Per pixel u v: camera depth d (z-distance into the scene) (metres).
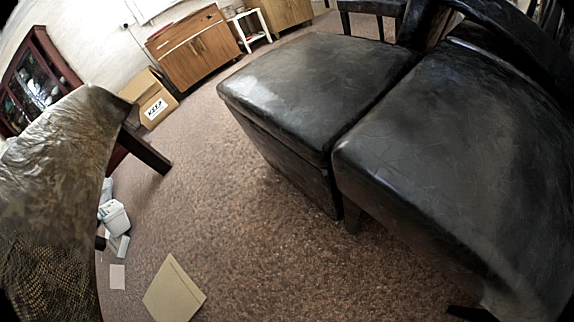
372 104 0.252
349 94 0.261
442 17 0.318
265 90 0.329
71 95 0.293
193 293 0.518
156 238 0.720
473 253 0.077
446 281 0.327
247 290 0.500
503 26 0.106
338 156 0.168
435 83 0.168
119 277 0.614
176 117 1.374
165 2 1.041
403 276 0.396
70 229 0.134
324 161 0.245
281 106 0.288
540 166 0.059
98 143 0.373
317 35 0.457
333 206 0.411
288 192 0.680
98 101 0.507
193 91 1.594
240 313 0.451
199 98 1.427
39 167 0.109
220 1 1.384
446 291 0.307
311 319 0.398
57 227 0.107
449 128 0.131
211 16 1.170
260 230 0.622
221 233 0.654
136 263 0.657
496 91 0.125
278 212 0.645
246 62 1.593
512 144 0.089
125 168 1.242
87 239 0.161
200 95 1.460
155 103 1.316
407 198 0.123
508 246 0.057
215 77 1.611
